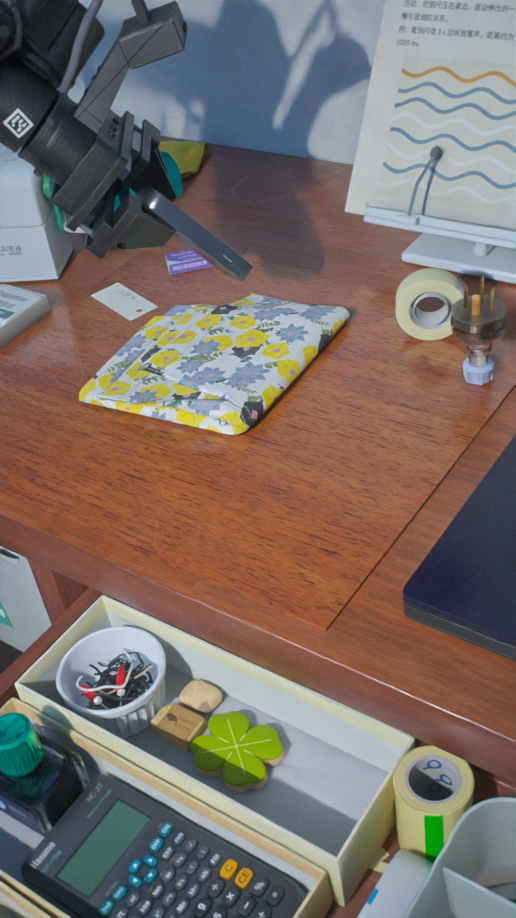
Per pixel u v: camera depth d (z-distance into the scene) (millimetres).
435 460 709
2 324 917
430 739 576
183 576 656
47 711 684
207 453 748
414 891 561
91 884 606
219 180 1130
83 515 712
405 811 579
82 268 1008
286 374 789
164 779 636
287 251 981
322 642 599
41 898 582
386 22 904
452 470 703
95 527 700
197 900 592
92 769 686
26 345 901
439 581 598
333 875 575
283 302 892
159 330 874
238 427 749
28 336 913
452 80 876
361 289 902
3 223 960
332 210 1037
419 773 601
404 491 688
